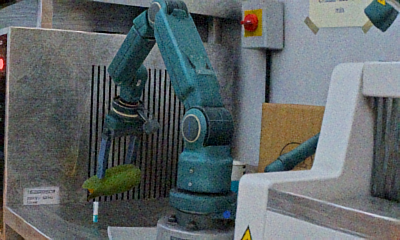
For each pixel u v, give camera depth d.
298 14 1.326
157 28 0.958
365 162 0.674
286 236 0.577
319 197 0.644
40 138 1.314
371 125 0.672
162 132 1.430
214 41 1.494
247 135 1.534
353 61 1.160
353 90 0.661
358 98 0.656
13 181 1.301
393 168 0.643
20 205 1.297
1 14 1.644
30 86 1.293
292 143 1.111
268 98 1.431
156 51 1.402
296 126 1.098
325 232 0.522
